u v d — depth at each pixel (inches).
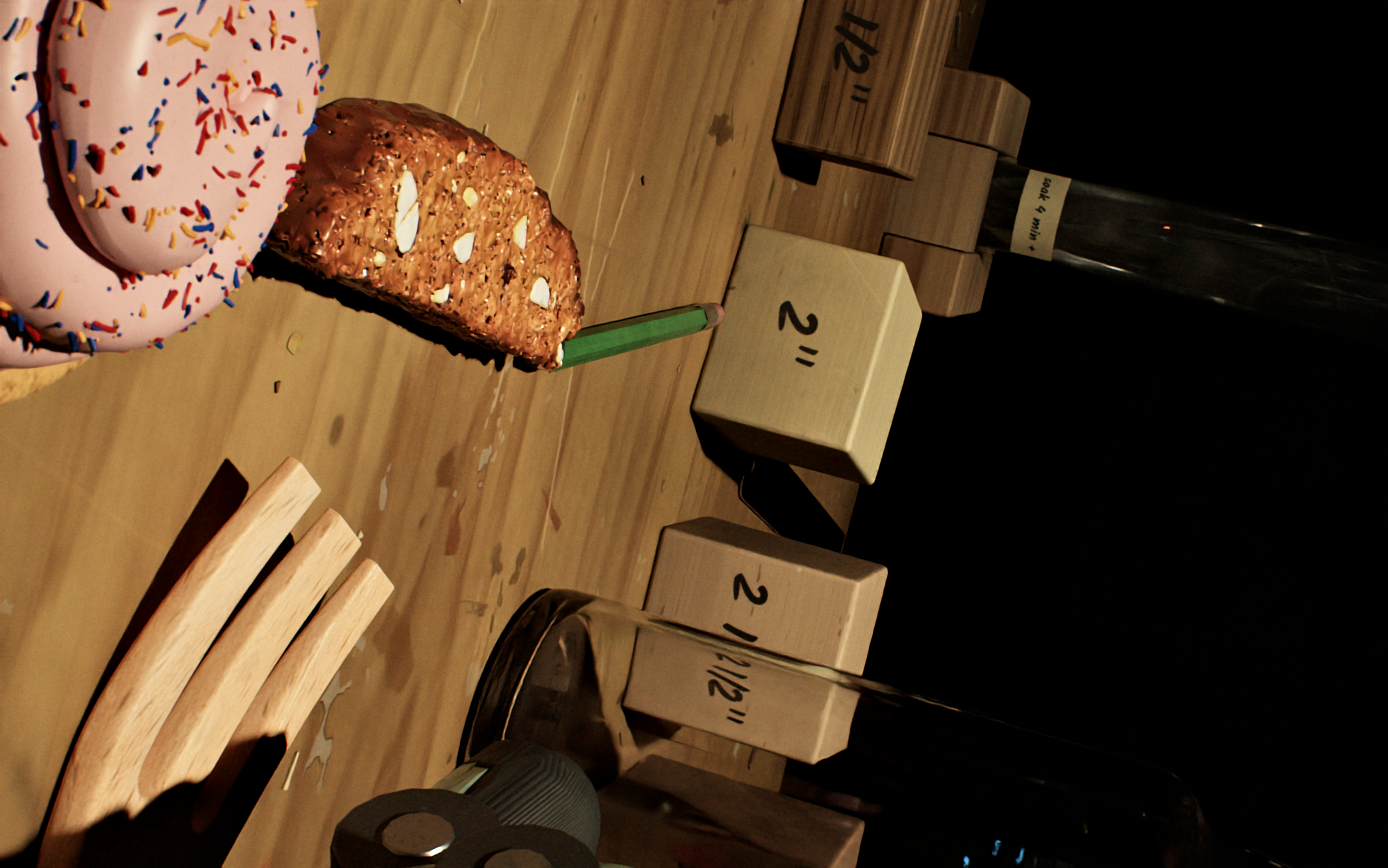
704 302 21.00
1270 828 98.61
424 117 12.08
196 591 10.89
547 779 10.86
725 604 21.55
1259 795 98.72
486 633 16.88
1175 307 81.33
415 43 12.53
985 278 32.89
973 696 78.31
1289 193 100.16
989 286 103.32
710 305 20.47
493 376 15.43
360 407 13.16
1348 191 99.55
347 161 11.18
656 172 18.16
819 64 21.73
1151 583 87.24
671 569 21.67
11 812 10.24
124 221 6.24
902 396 104.18
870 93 21.62
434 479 14.79
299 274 11.81
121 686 10.69
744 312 21.59
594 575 19.63
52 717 10.39
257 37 6.71
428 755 16.26
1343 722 97.97
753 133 21.15
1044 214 30.29
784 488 27.51
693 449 22.19
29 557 9.79
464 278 12.83
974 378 101.96
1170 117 95.92
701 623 21.62
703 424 22.33
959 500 101.99
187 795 11.57
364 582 12.65
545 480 17.35
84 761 10.57
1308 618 98.44
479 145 12.51
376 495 13.80
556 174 15.62
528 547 17.38
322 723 13.92
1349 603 98.03
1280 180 100.27
